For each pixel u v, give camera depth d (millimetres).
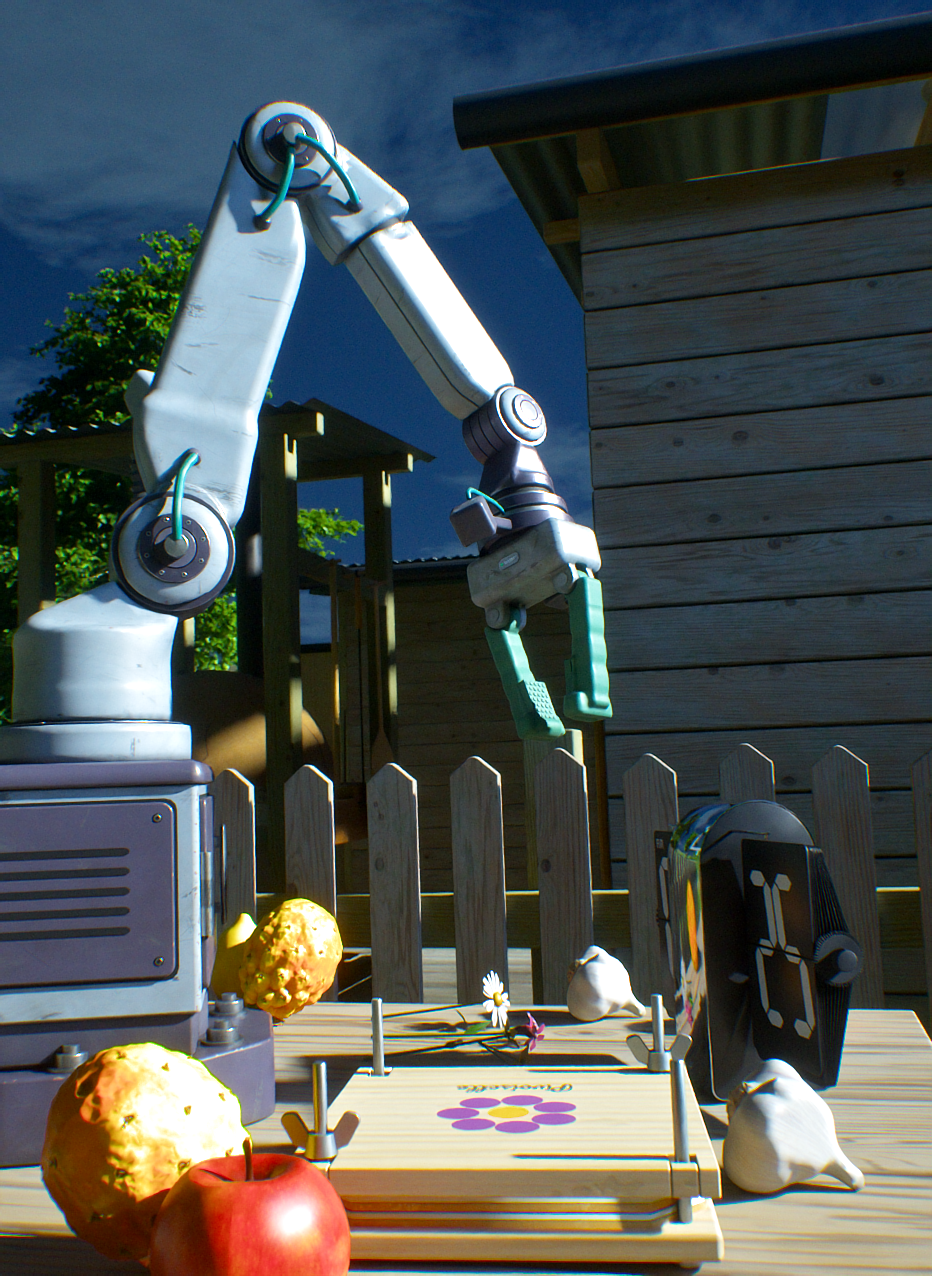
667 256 2539
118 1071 503
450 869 7115
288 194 870
